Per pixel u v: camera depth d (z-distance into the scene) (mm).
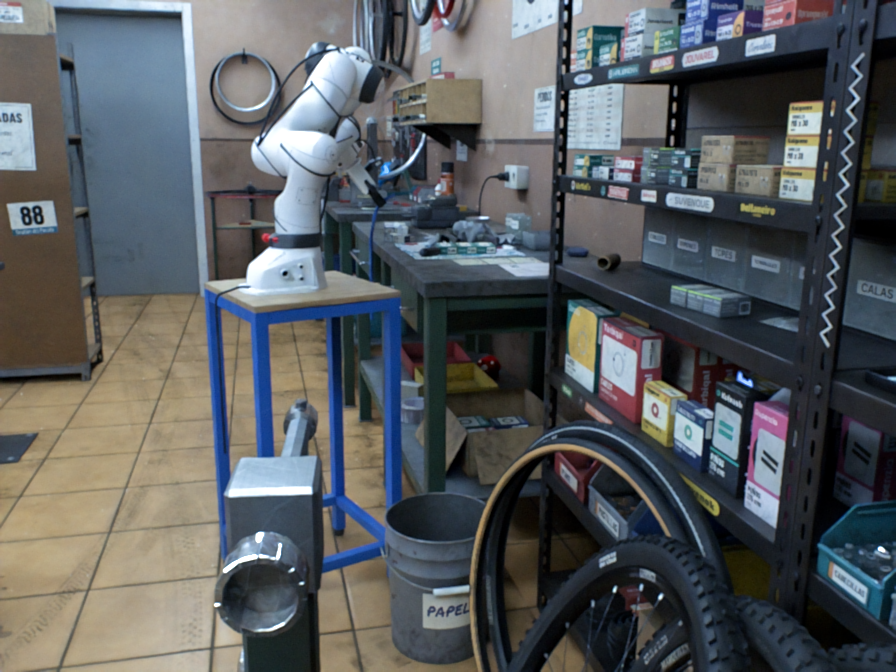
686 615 1023
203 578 2244
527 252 2469
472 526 2034
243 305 1884
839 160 944
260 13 5907
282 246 1991
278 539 277
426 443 2057
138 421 3491
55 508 2663
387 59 5964
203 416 3561
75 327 3992
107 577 2246
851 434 1206
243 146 6090
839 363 1051
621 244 2254
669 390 1468
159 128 6074
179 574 2264
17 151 3755
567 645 1958
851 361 1061
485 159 3546
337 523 2474
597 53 1683
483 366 3125
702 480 1310
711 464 1304
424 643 1874
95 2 5642
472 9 3640
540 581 2078
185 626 2022
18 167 3771
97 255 6178
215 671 1852
